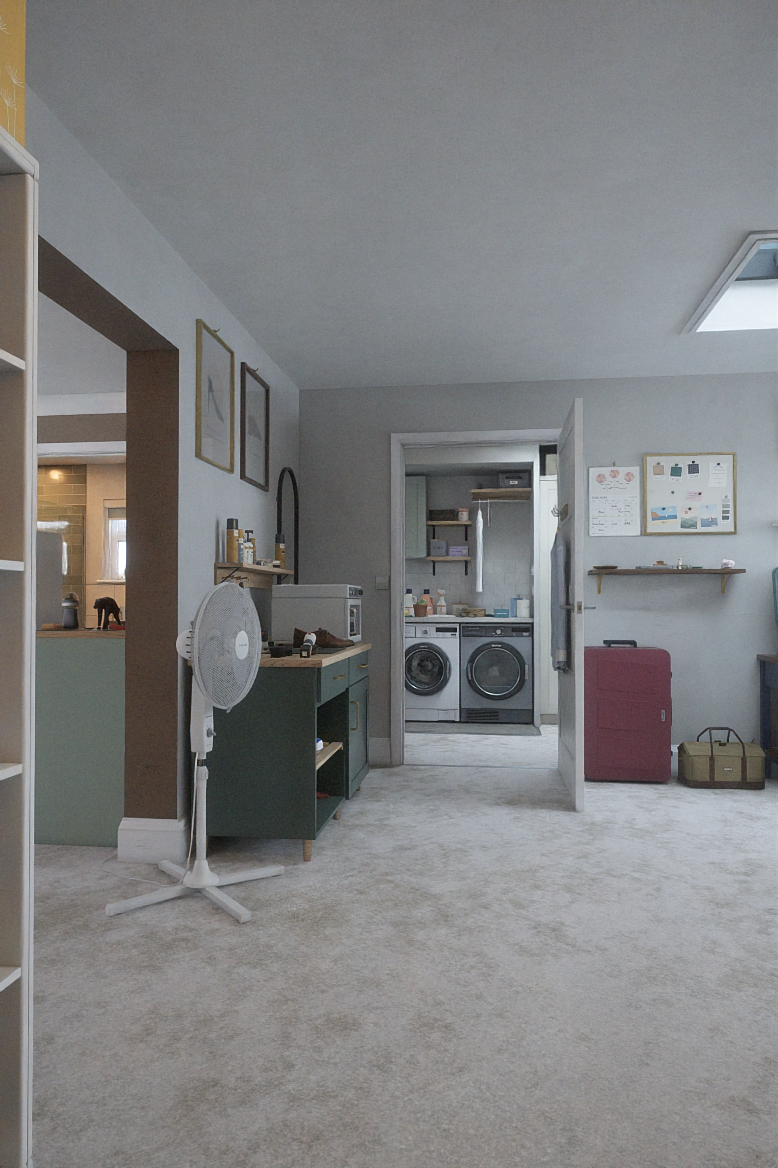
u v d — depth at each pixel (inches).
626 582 190.57
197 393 131.00
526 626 263.72
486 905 105.72
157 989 82.66
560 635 164.02
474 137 92.87
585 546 192.00
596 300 142.75
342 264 127.66
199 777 109.49
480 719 265.12
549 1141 59.33
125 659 124.60
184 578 126.15
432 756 208.83
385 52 78.55
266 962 88.90
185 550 126.58
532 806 157.37
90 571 309.85
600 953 91.23
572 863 122.84
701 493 187.38
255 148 95.13
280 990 82.46
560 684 187.94
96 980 84.63
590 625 191.58
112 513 311.10
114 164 98.62
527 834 138.27
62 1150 58.32
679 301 143.20
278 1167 56.58
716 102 86.36
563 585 163.67
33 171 55.66
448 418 196.98
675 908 104.72
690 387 189.18
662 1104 63.72
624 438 191.10
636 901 107.17
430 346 168.32
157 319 116.03
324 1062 69.53
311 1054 70.76
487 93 84.86
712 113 88.30
